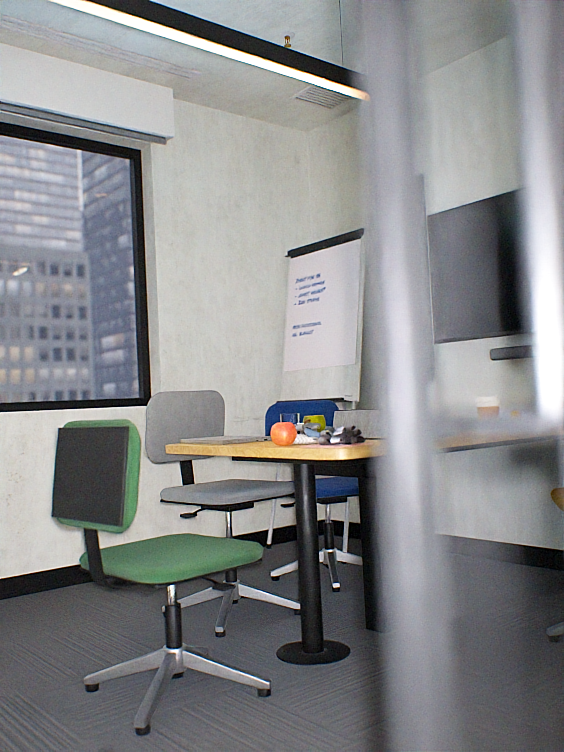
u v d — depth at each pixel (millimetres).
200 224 4403
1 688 2382
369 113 479
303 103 4473
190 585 3649
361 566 3884
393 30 475
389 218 467
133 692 2294
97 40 3621
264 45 2540
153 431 3161
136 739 1964
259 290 4654
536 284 475
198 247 4383
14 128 3849
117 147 4220
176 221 4298
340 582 3562
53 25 3462
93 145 4126
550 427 472
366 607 2810
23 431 3661
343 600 3237
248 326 4581
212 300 4423
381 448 474
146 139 4126
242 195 4615
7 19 3368
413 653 456
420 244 479
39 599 3516
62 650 2737
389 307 468
